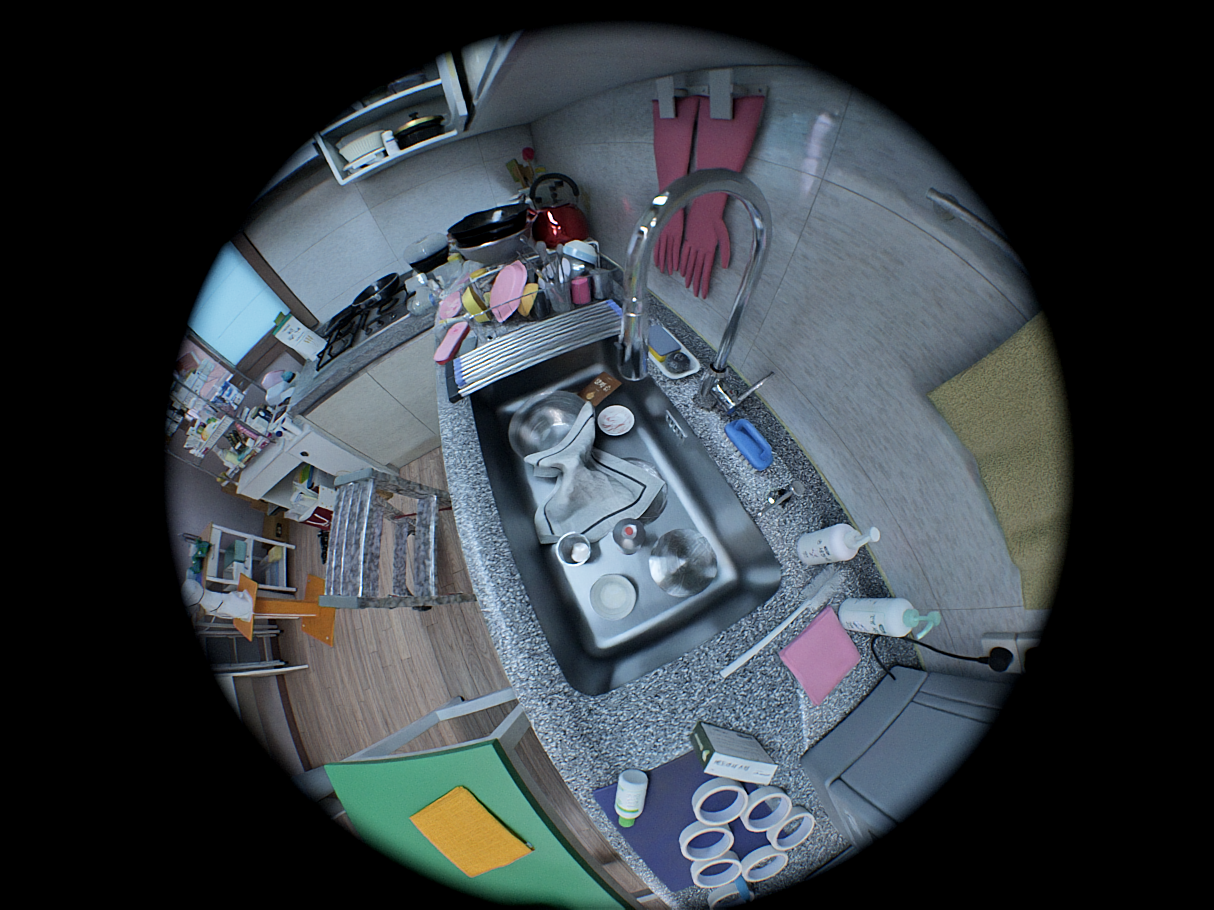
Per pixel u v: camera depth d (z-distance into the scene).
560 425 0.789
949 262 0.103
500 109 0.288
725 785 0.234
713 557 0.613
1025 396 0.069
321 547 1.220
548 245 0.691
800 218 0.220
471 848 0.196
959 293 0.110
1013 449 0.092
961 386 0.125
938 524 0.215
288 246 0.445
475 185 0.754
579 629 0.546
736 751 0.229
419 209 0.718
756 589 0.472
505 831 0.235
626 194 0.481
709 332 0.534
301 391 0.705
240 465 0.643
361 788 0.226
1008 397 0.085
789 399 0.418
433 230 0.840
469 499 0.480
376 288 0.850
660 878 0.151
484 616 0.389
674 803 0.238
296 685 0.776
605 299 0.714
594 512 0.672
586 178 0.568
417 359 0.940
